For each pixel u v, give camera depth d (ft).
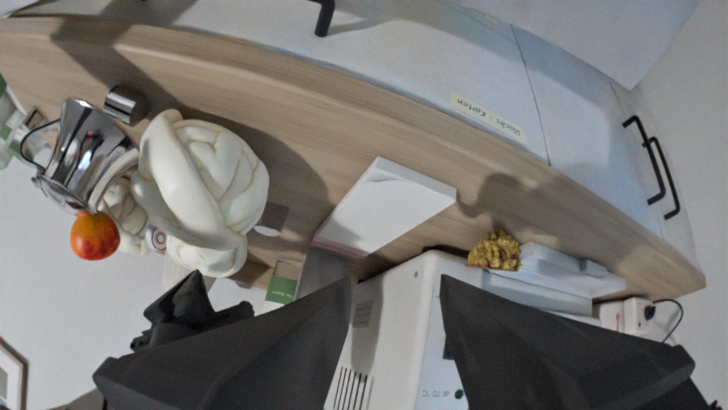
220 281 1.933
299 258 1.676
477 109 0.807
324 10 0.662
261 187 0.695
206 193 0.570
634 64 0.422
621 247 0.877
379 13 0.874
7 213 1.393
